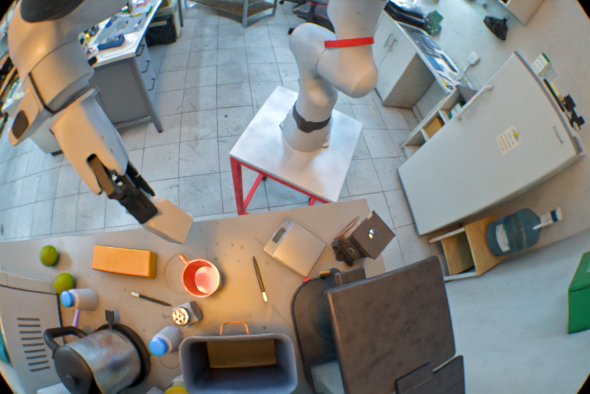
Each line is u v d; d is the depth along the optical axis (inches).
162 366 16.09
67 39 4.75
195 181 60.25
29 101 4.44
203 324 18.65
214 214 58.11
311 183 29.45
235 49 83.61
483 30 45.00
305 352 17.91
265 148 30.13
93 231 48.94
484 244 50.88
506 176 34.50
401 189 71.69
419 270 11.20
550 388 4.27
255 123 31.36
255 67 80.78
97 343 11.40
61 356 7.88
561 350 6.73
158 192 57.06
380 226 19.35
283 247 22.10
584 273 8.47
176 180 59.30
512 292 26.32
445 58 60.47
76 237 18.38
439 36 63.41
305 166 30.20
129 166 10.53
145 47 48.08
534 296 19.72
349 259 22.36
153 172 58.75
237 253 21.80
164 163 60.35
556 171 27.51
